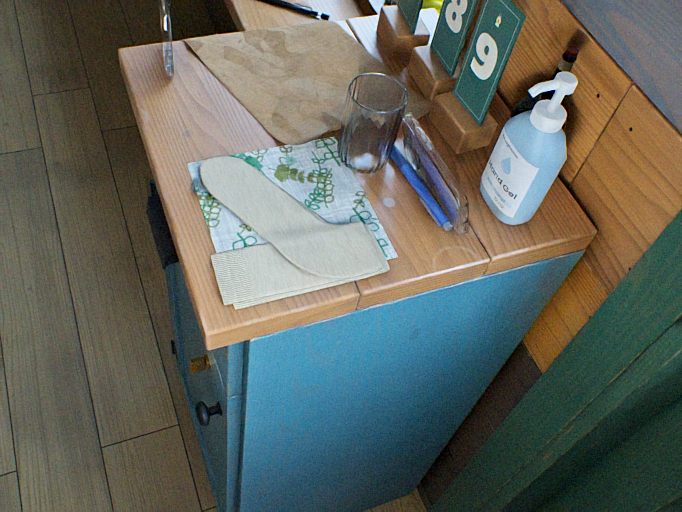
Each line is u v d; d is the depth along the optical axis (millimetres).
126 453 1567
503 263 769
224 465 1041
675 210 702
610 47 736
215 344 675
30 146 2076
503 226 779
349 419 1004
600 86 763
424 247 748
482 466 1231
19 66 2275
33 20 2422
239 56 898
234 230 729
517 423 1081
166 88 847
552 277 851
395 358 878
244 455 964
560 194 820
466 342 925
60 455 1547
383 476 1359
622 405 860
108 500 1502
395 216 769
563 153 701
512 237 771
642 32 692
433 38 887
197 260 702
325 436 1027
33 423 1582
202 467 1569
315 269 702
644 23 687
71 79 2269
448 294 779
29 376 1648
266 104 850
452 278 751
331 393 894
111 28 2447
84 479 1523
